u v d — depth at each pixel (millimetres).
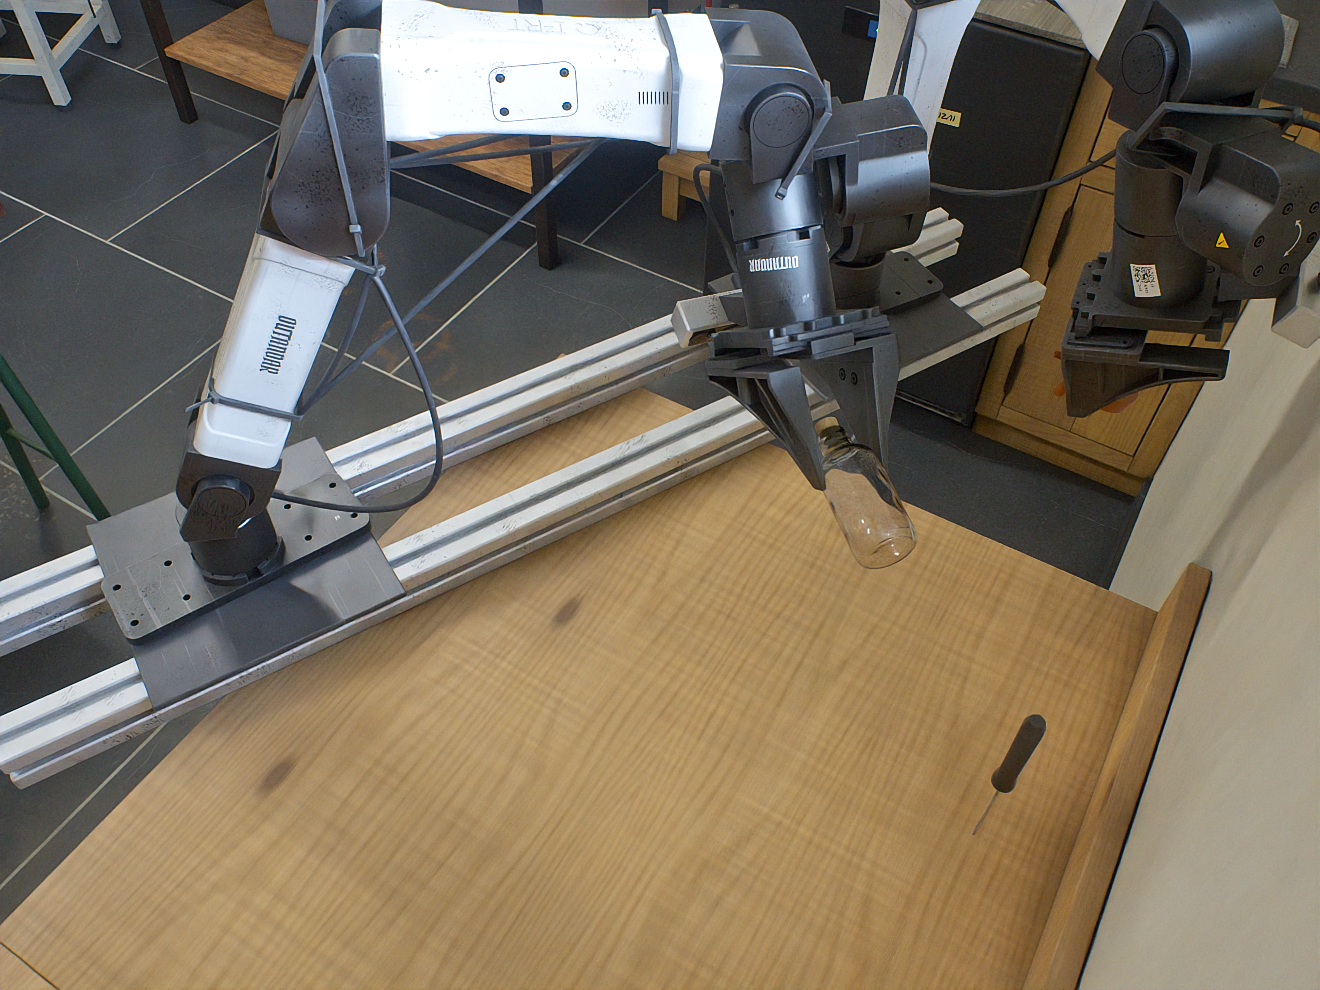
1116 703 858
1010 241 1837
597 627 895
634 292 2548
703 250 2657
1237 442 1085
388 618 894
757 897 753
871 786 808
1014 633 899
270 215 609
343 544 885
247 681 849
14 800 1708
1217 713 626
